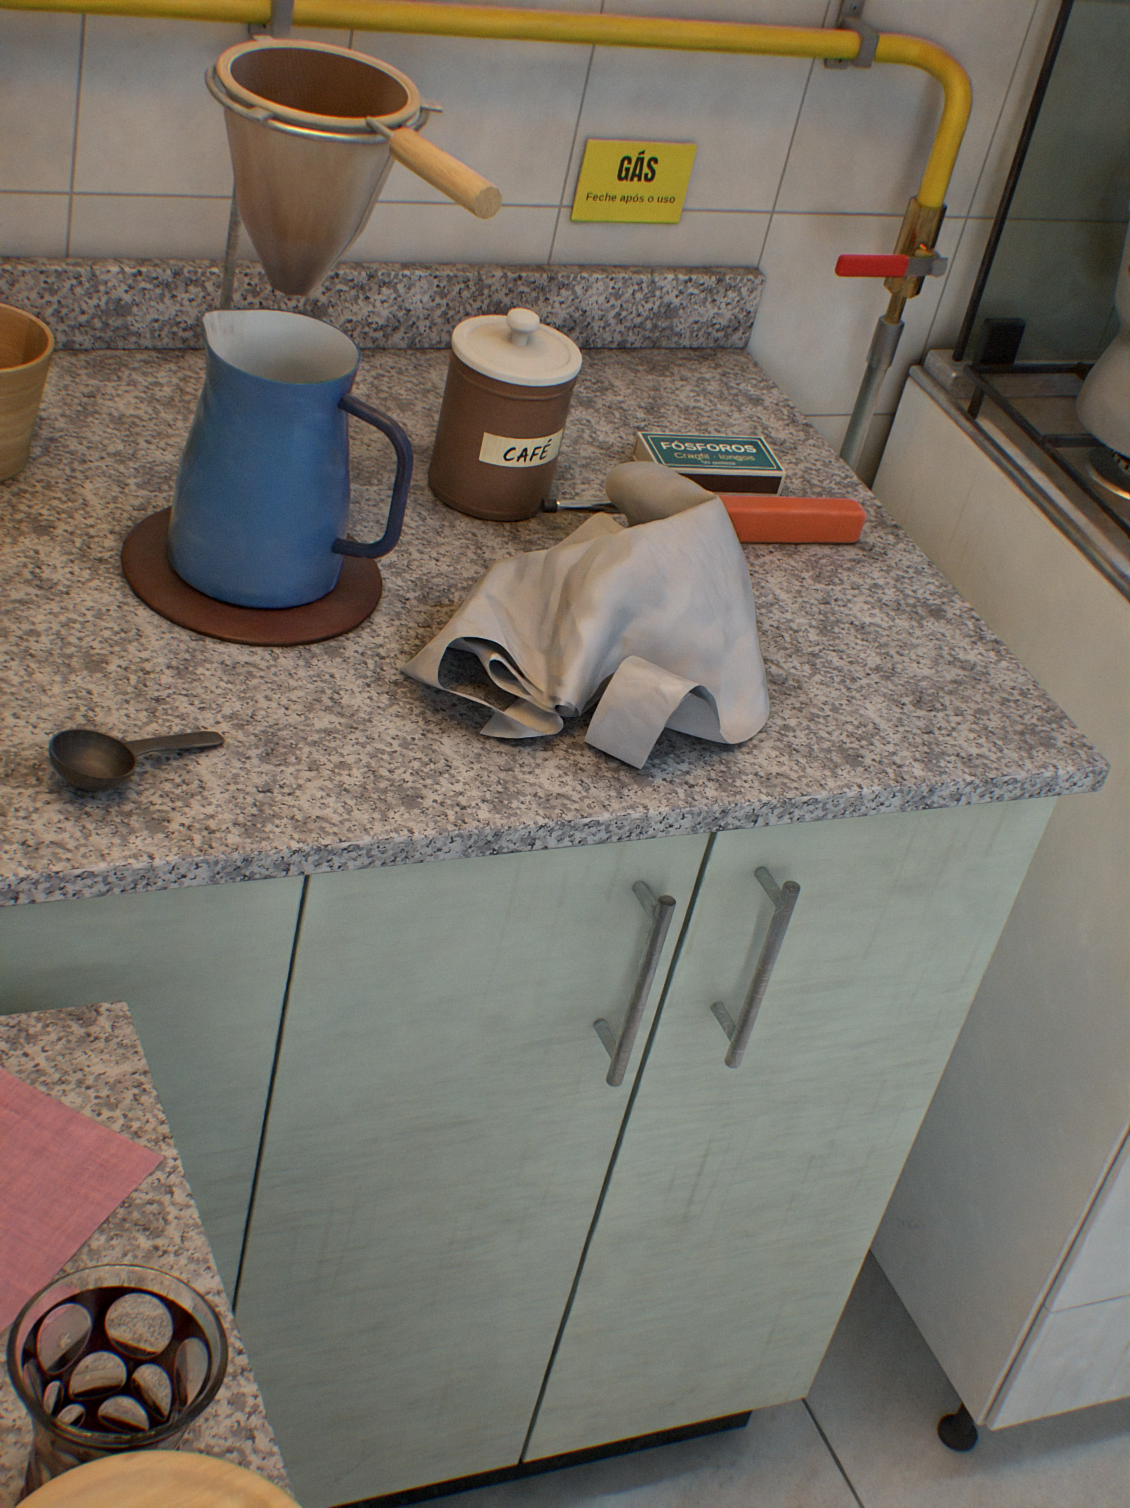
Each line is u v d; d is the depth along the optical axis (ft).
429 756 4.595
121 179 5.471
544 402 5.221
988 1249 6.671
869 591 5.495
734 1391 6.442
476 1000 4.938
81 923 4.348
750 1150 5.709
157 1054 4.658
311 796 4.412
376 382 5.833
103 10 5.058
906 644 5.332
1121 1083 6.032
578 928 4.918
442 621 5.003
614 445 5.825
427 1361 5.747
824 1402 7.144
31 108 5.275
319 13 5.253
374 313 5.904
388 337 5.967
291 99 4.504
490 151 5.810
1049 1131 6.346
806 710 5.017
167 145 5.462
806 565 5.533
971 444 6.423
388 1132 5.108
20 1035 4.106
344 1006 4.785
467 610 4.785
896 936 5.379
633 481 5.211
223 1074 4.774
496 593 4.892
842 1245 6.168
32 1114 3.956
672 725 4.780
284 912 4.541
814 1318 6.357
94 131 5.369
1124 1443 7.261
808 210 6.312
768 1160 5.769
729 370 6.318
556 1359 5.975
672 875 4.927
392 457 5.539
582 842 4.579
